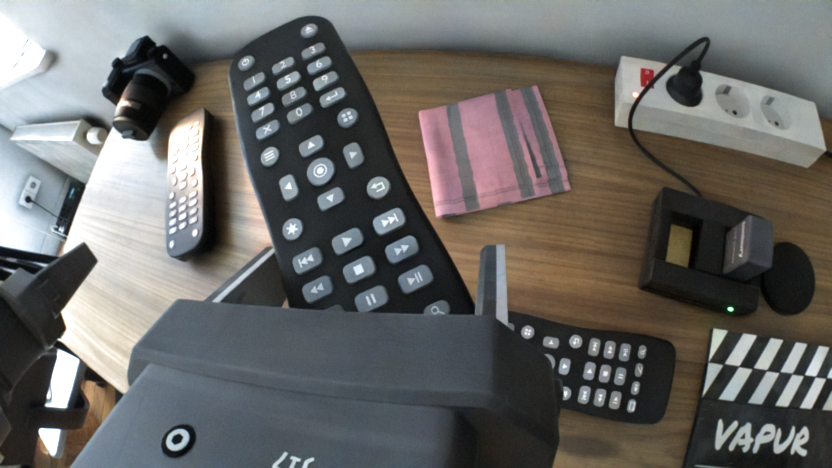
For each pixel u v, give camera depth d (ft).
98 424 4.200
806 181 0.908
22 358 0.531
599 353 0.863
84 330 1.400
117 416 0.219
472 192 1.160
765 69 0.964
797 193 0.908
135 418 0.219
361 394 0.237
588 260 1.030
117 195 1.611
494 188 1.148
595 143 1.134
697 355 0.868
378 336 0.278
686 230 0.928
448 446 0.204
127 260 1.448
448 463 0.194
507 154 1.174
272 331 0.291
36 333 0.568
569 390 0.848
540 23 1.191
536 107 1.213
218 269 1.304
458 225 1.152
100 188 1.679
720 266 0.827
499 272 0.416
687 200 0.903
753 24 0.840
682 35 1.013
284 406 0.235
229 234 1.341
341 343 0.274
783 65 0.906
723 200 0.976
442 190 1.165
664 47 1.091
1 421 0.444
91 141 2.713
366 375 0.245
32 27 1.597
